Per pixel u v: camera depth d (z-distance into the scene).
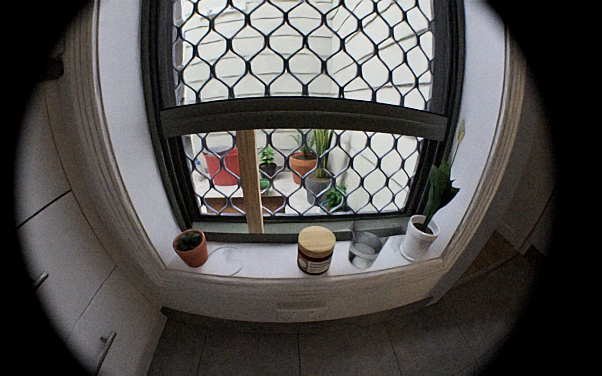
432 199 0.259
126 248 0.271
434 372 0.236
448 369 0.224
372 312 0.402
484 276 0.467
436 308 0.428
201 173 0.366
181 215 0.363
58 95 0.120
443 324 0.364
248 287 0.290
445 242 0.284
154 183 0.276
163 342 0.355
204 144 0.336
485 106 0.171
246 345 0.398
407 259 0.302
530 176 0.455
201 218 0.424
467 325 0.321
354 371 0.311
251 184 0.315
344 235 0.370
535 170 0.417
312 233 0.302
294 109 0.255
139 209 0.234
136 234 0.235
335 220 0.419
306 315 0.332
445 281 0.366
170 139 0.317
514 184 0.210
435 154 0.309
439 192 0.240
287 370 0.332
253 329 0.417
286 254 0.345
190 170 0.370
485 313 0.323
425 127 0.245
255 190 0.320
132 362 0.196
